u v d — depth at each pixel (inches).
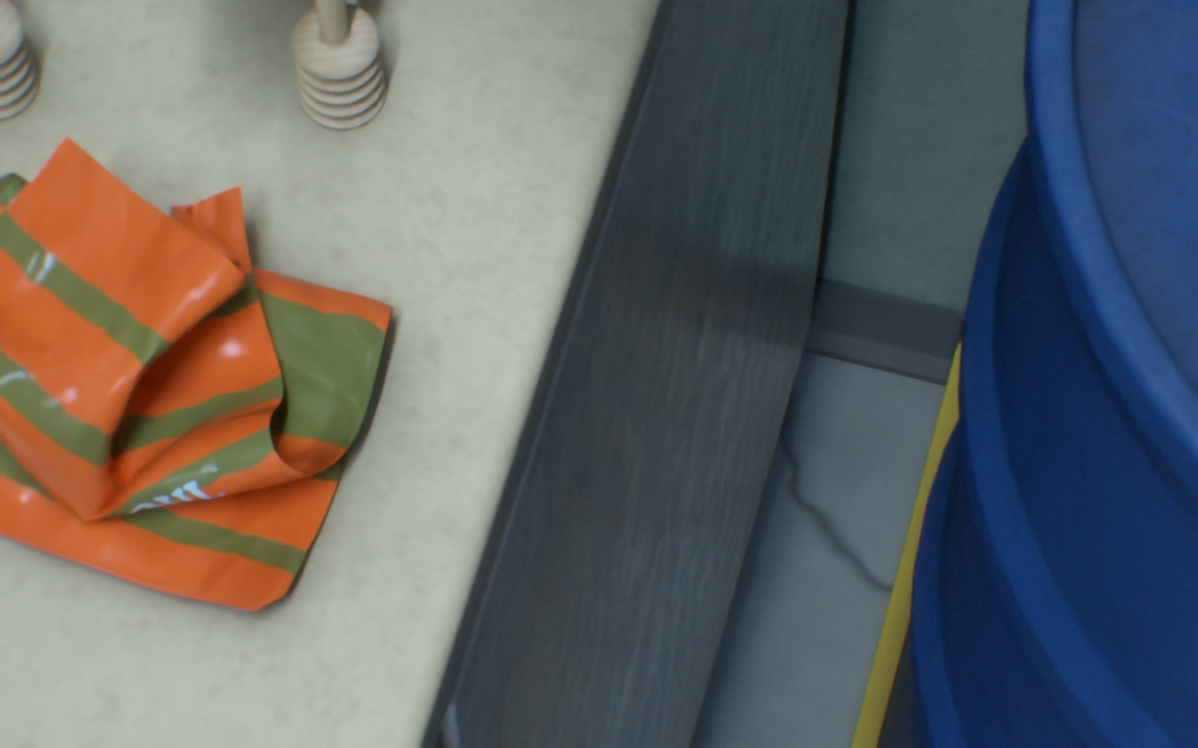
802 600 65.43
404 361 30.30
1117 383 35.76
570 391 32.69
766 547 65.93
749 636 65.10
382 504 29.67
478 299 30.58
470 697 31.09
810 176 55.20
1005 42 56.94
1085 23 38.59
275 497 29.56
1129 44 38.46
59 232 28.91
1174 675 39.51
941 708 49.70
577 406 33.48
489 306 30.55
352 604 29.25
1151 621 39.14
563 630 36.97
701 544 51.98
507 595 31.86
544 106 31.49
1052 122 36.41
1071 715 42.33
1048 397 39.58
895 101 59.53
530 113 31.45
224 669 28.99
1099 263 35.63
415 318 30.50
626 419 37.93
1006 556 42.53
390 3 32.00
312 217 30.97
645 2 32.03
